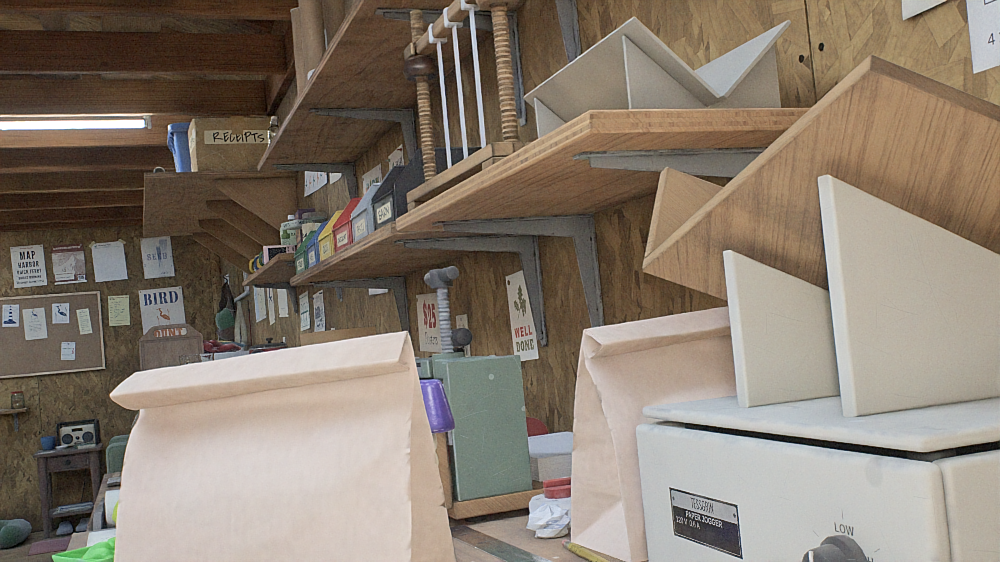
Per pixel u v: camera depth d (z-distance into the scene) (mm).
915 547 438
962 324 550
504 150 1063
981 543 436
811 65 929
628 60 837
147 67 3410
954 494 434
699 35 1102
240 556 629
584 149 863
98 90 3924
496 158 1059
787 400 634
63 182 5548
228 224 4798
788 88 962
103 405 7047
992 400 544
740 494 574
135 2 2827
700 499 618
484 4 1089
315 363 640
